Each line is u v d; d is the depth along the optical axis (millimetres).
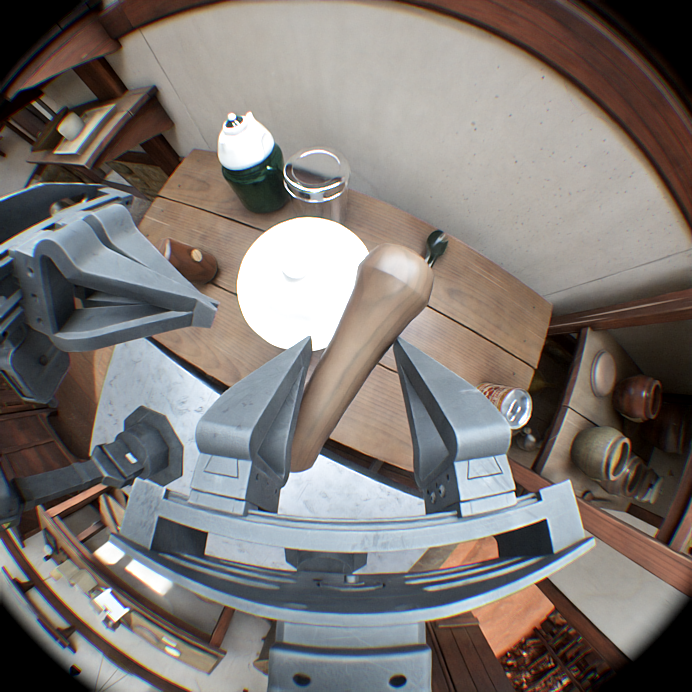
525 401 352
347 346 113
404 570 458
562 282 459
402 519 56
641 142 87
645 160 104
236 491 58
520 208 357
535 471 386
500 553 61
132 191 1289
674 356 293
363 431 447
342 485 471
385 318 109
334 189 322
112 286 60
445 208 482
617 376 386
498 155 281
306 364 125
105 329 69
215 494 57
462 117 250
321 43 193
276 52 218
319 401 117
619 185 170
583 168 197
